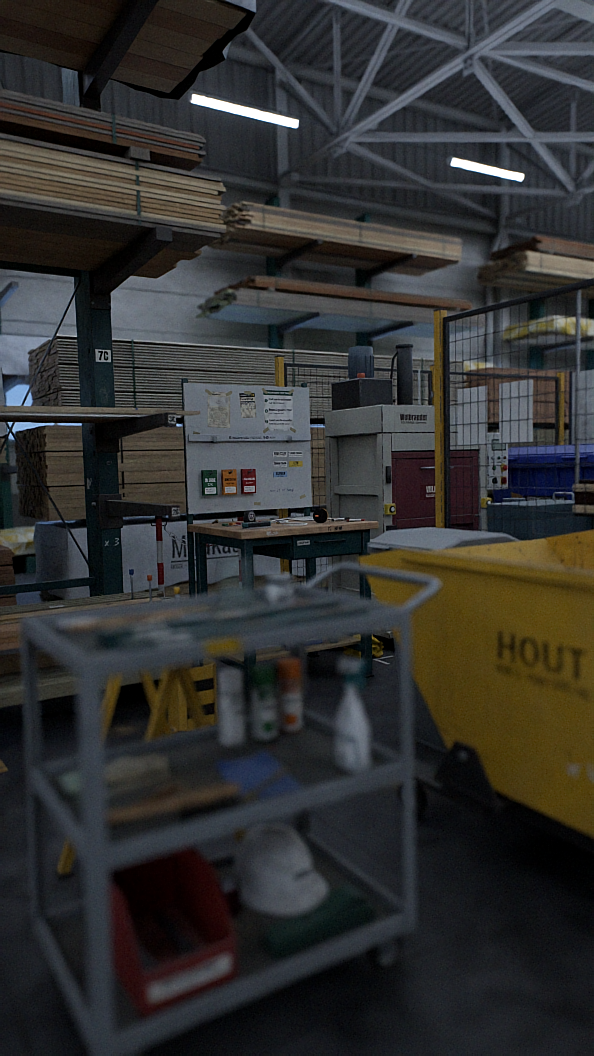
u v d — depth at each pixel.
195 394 4.519
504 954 1.970
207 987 1.645
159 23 3.929
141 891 1.928
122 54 4.030
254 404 4.725
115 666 1.442
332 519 4.491
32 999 1.855
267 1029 1.733
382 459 4.930
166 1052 1.677
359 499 5.292
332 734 2.098
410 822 1.839
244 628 1.620
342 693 4.173
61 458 5.984
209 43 4.116
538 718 2.140
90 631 1.764
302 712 2.226
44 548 6.662
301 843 2.021
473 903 2.191
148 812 1.546
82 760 1.441
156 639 1.517
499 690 2.257
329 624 1.691
